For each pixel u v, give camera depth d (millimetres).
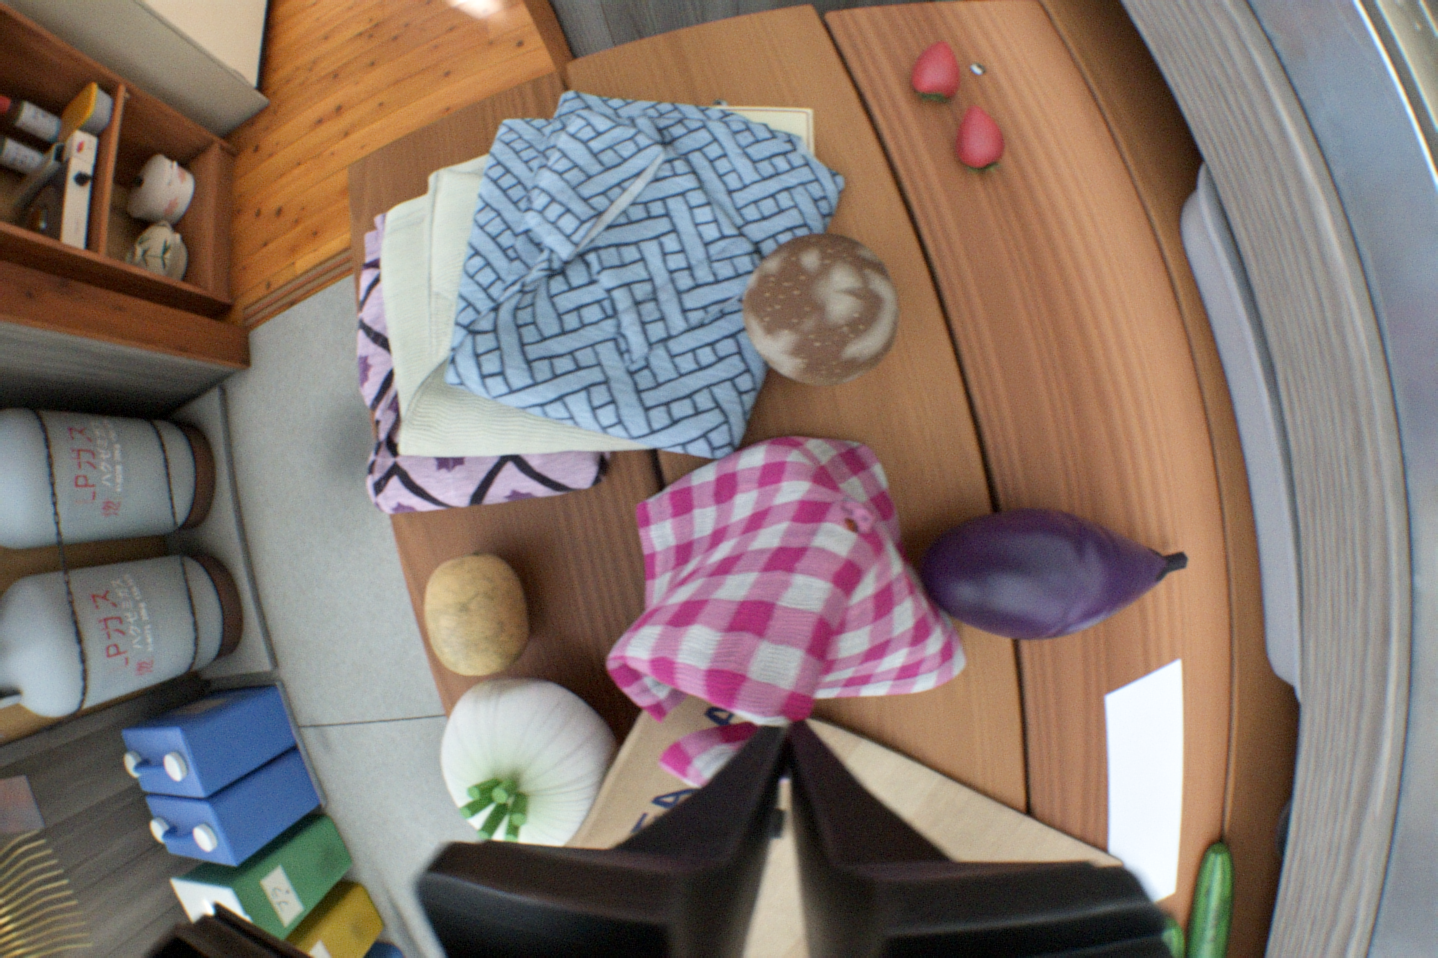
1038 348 200
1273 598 177
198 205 1049
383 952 1103
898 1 557
